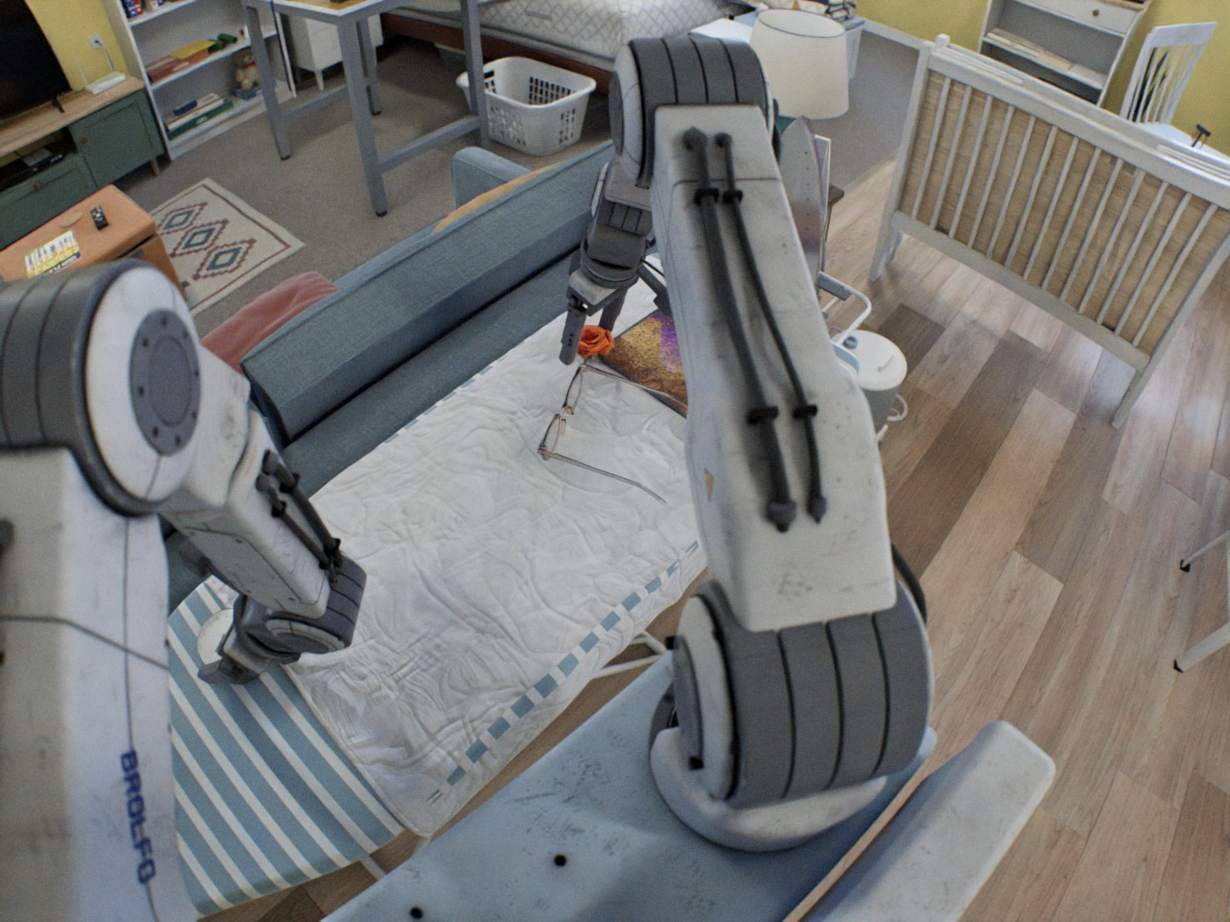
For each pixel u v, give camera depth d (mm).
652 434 869
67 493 195
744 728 280
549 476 832
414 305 1101
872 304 2415
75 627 191
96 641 201
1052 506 1875
